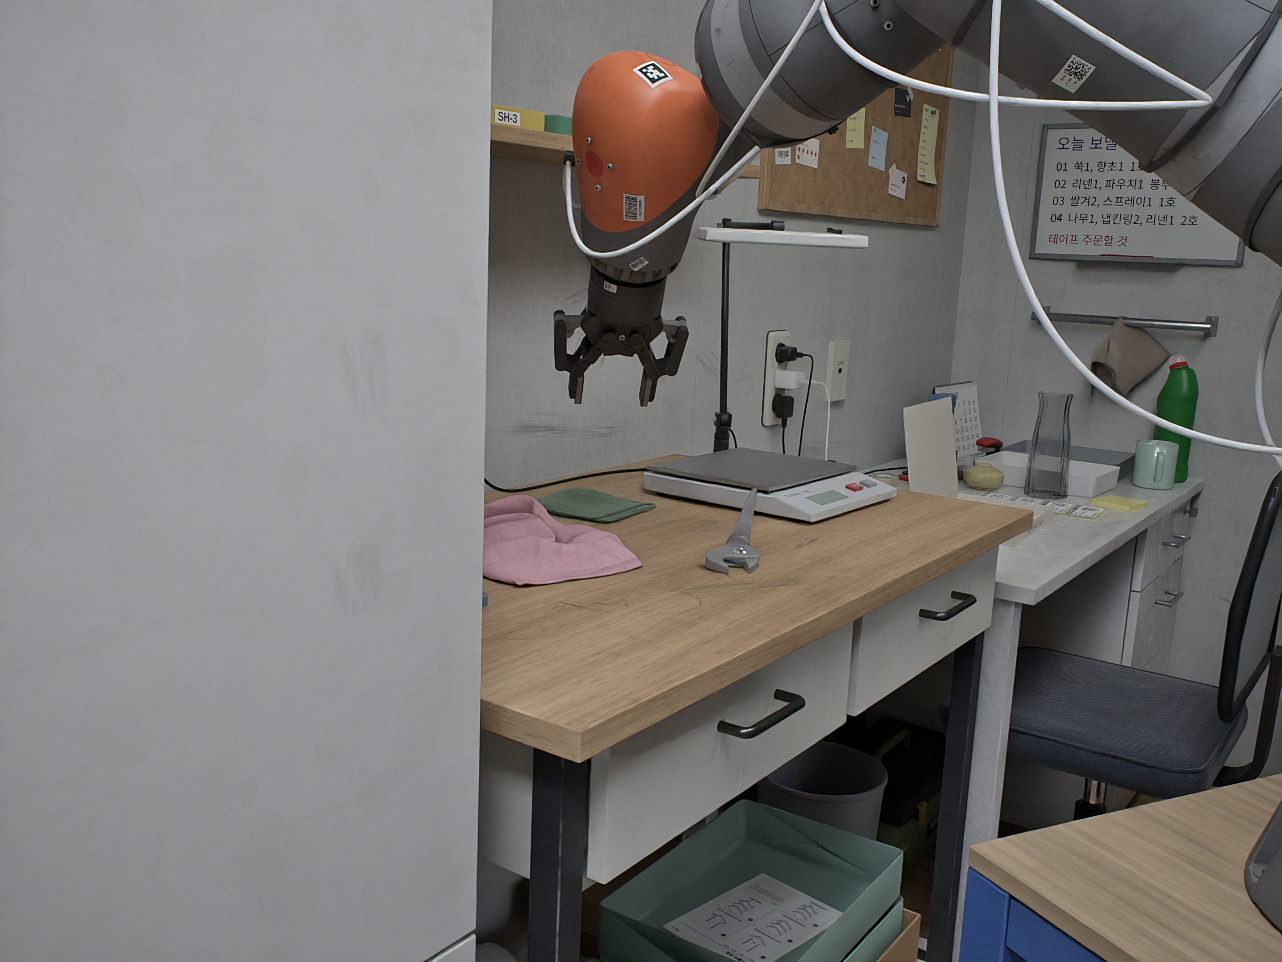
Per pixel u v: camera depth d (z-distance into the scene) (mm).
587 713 857
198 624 619
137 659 593
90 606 569
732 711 1051
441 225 719
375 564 715
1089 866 796
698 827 2100
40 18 511
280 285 630
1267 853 783
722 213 1996
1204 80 673
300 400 652
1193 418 2552
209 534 617
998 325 2876
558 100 1619
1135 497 2396
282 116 616
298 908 705
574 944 932
